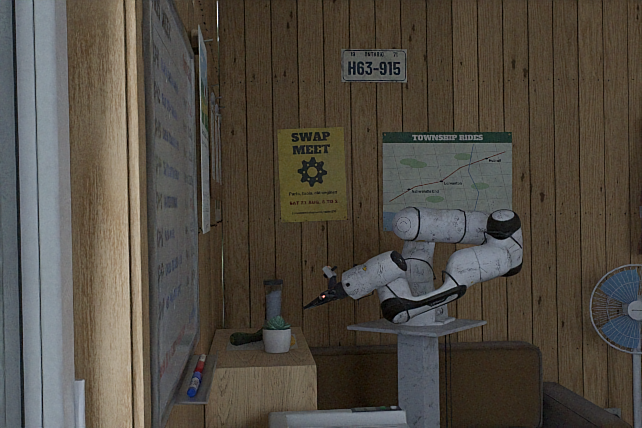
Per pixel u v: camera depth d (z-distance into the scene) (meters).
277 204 3.902
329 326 3.926
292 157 3.903
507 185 3.987
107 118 0.926
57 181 0.837
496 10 3.977
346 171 3.925
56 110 0.837
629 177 4.040
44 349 0.836
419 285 2.840
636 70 4.035
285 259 3.907
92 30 0.924
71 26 0.922
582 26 4.011
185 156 1.576
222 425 2.246
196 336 1.750
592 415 3.316
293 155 3.903
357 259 3.935
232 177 3.884
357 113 3.928
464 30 3.966
